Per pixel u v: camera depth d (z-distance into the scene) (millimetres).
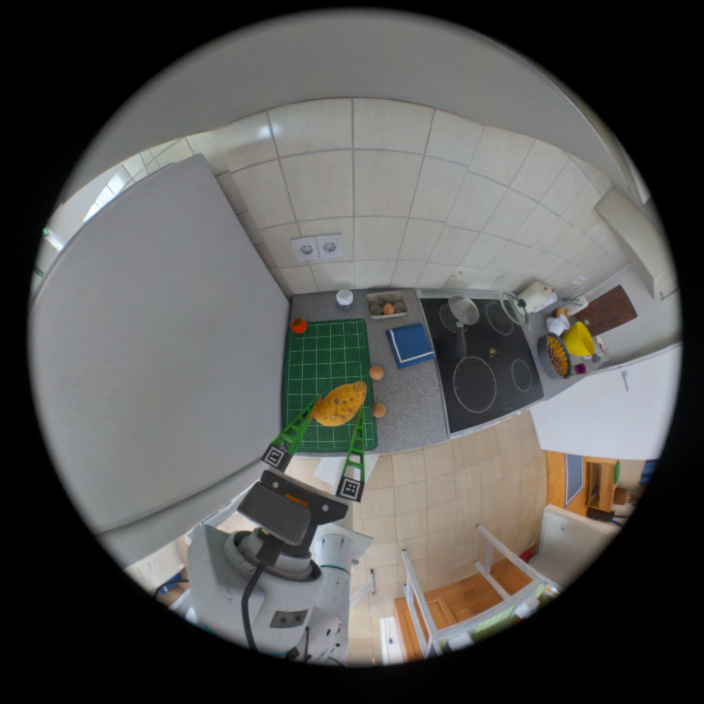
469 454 1032
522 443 995
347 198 284
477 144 145
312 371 479
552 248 325
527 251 373
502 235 339
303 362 491
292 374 474
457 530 725
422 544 704
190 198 127
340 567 204
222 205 197
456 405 427
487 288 611
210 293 205
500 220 294
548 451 890
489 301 596
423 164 207
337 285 579
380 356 501
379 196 281
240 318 291
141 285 90
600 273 335
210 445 166
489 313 568
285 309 546
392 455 1082
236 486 185
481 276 534
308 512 60
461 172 207
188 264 154
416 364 488
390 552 690
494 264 462
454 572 491
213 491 137
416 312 568
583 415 538
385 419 422
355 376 472
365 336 526
